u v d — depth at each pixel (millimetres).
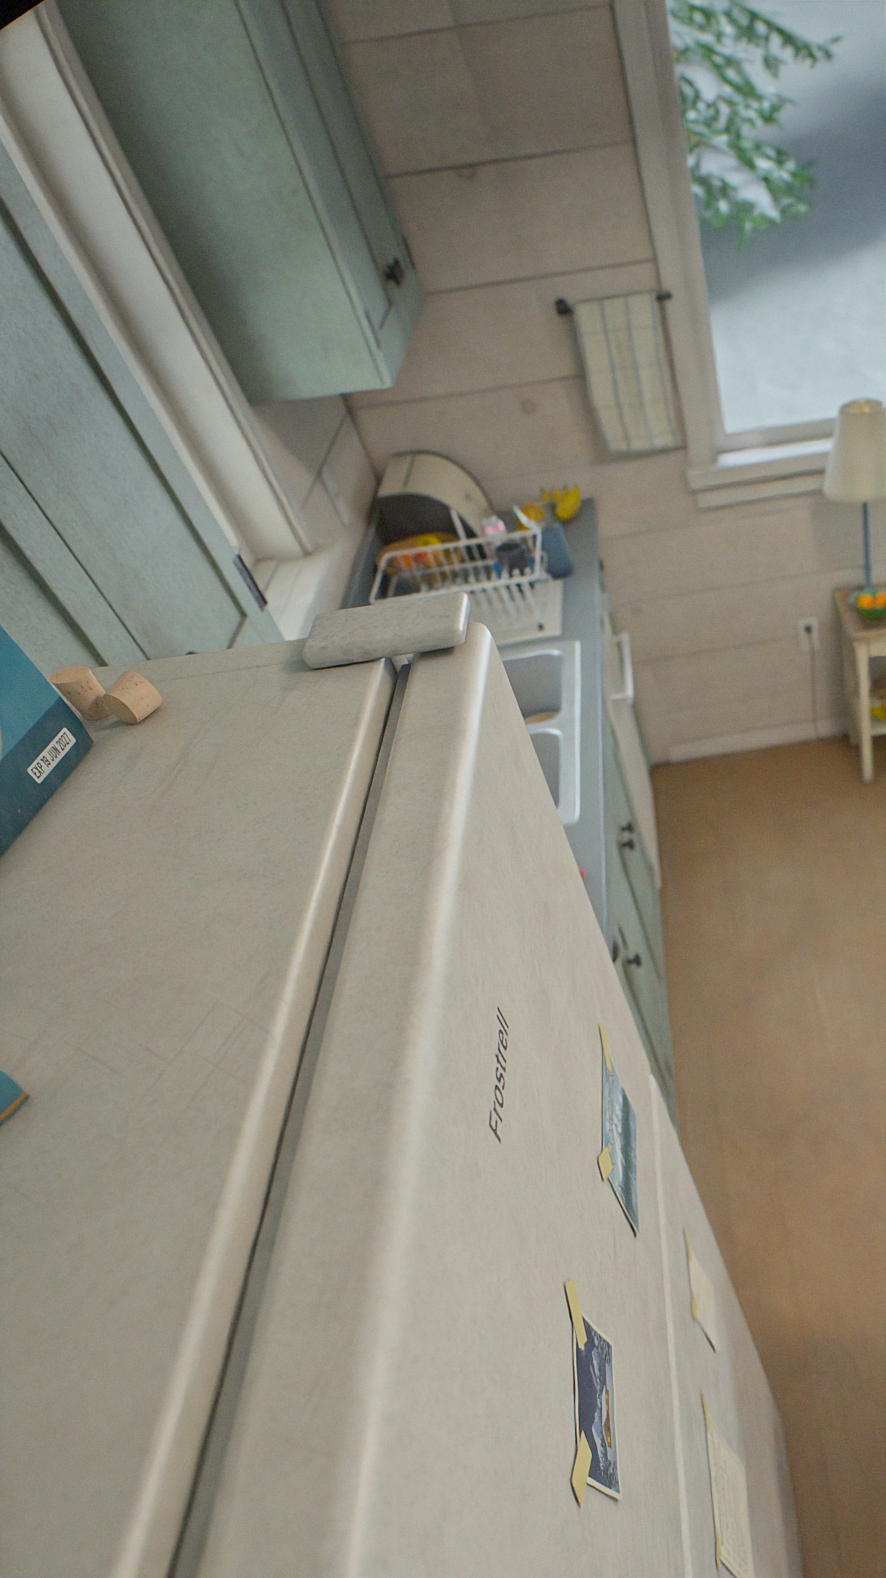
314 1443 263
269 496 1975
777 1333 2081
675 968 2840
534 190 2289
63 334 906
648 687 3305
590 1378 500
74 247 1636
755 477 2792
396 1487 270
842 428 2590
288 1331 286
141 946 404
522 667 2212
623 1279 638
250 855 440
